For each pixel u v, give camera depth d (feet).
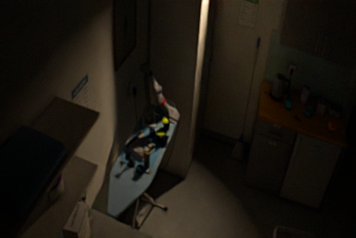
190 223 11.327
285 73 12.073
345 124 12.072
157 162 9.074
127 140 9.592
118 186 8.324
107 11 7.302
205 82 12.965
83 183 5.990
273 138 11.240
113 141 9.205
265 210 11.992
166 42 10.302
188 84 10.747
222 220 11.532
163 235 10.873
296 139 10.954
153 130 9.754
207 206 11.927
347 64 10.015
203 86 12.631
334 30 9.688
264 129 11.180
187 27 9.823
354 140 15.490
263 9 11.281
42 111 5.533
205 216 11.598
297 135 10.881
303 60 11.581
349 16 9.295
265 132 11.222
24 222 3.905
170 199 12.003
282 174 11.789
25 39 4.694
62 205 5.569
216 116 14.073
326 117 11.209
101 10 7.008
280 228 8.084
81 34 6.386
